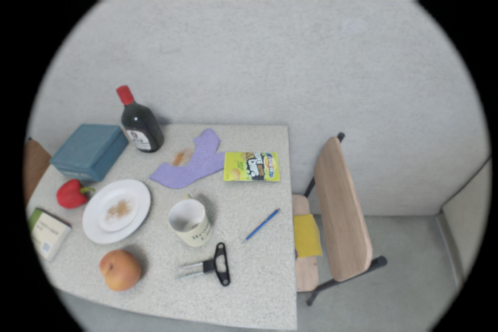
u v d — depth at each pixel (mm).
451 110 652
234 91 672
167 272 443
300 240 773
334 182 584
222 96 689
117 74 630
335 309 985
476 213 869
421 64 545
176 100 709
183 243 486
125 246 480
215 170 618
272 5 471
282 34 526
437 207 1197
